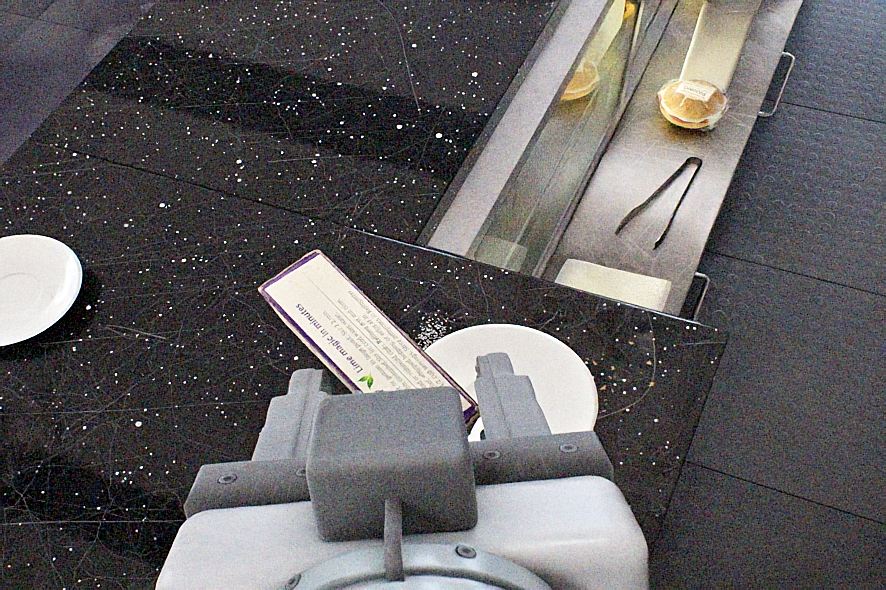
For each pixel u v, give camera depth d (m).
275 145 0.724
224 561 0.163
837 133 1.815
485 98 0.735
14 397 0.611
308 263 0.286
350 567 0.149
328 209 0.683
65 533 0.554
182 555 0.166
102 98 0.770
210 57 0.788
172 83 0.774
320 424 0.177
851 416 1.476
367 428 0.173
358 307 0.281
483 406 0.243
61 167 0.728
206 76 0.775
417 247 0.656
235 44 0.796
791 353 1.549
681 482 1.436
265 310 0.635
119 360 0.621
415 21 0.795
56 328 0.640
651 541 0.525
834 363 1.532
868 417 1.473
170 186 0.708
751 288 1.627
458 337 0.522
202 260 0.664
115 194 0.707
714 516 1.401
